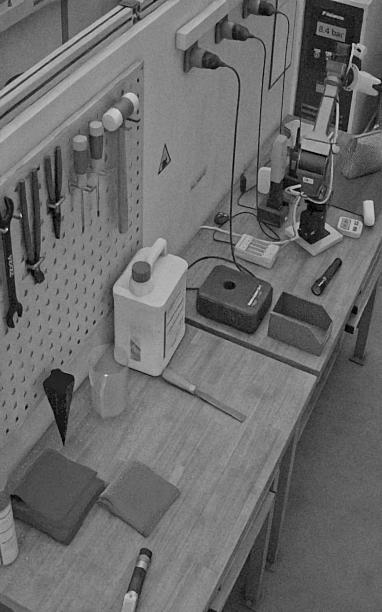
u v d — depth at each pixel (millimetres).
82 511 1827
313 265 2548
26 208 1616
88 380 2160
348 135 3144
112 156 1926
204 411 2099
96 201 1915
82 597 1704
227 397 2137
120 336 2145
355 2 3790
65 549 1787
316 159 2264
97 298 2064
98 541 1807
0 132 1551
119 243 2095
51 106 1653
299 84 4151
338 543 2895
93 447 1999
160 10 2007
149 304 2044
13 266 1630
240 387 2164
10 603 1704
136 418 2073
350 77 2426
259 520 2251
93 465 1960
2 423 1787
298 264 2549
